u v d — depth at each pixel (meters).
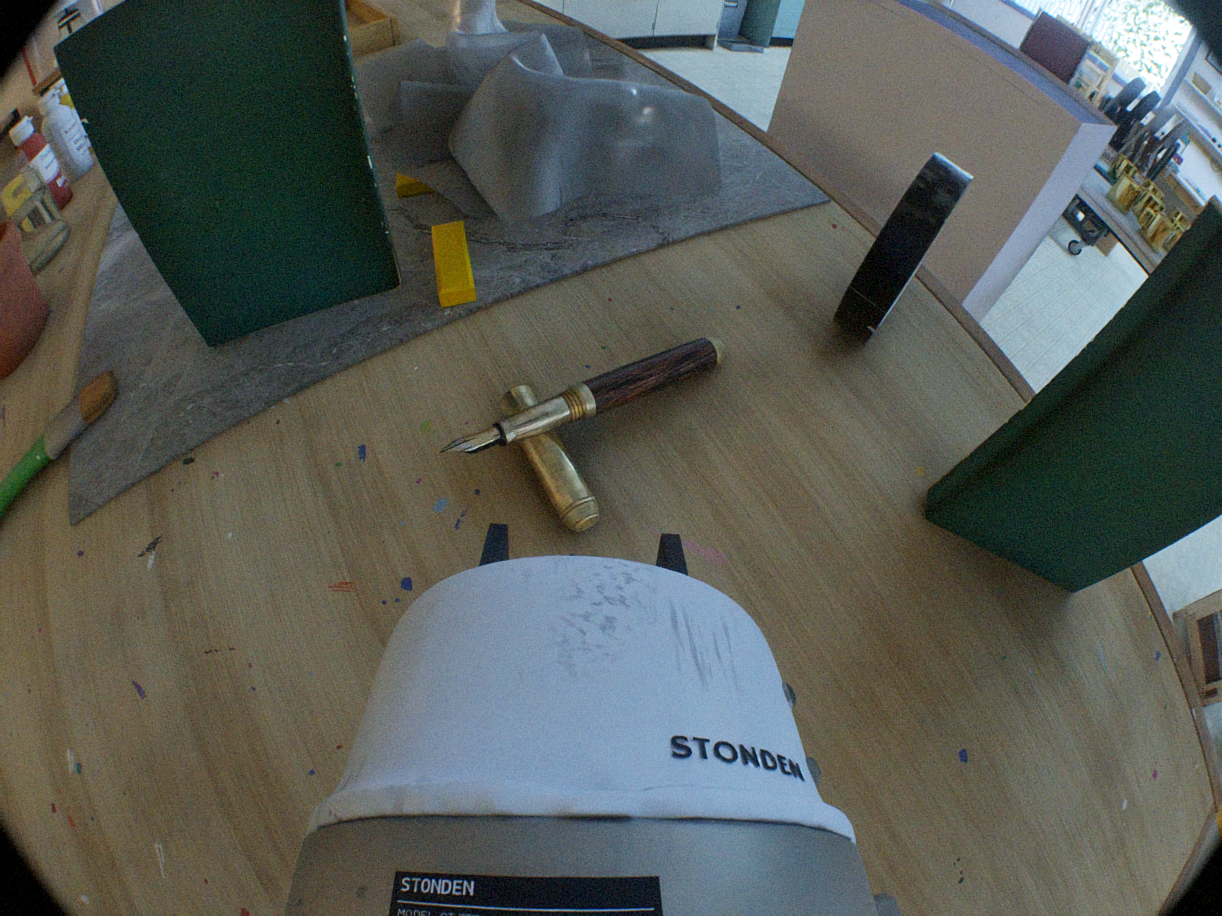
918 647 0.183
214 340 0.214
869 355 0.252
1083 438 0.132
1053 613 0.192
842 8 0.654
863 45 0.676
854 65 0.719
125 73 0.089
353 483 0.196
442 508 0.195
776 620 0.185
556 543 0.193
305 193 0.175
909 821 0.148
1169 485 0.119
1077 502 0.154
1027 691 0.173
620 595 0.081
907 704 0.171
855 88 0.749
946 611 0.190
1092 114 0.634
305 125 0.150
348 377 0.218
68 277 0.244
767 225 0.294
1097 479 0.140
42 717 0.118
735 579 0.192
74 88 0.078
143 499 0.179
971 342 0.269
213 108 0.124
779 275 0.272
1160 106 1.886
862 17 0.637
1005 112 0.542
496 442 0.183
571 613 0.076
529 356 0.231
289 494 0.190
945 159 0.178
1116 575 0.203
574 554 0.191
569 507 0.186
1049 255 1.939
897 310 0.272
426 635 0.076
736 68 2.396
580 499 0.187
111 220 0.272
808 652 0.180
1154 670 0.175
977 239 0.718
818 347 0.250
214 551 0.175
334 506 0.190
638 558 0.193
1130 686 0.172
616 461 0.211
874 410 0.235
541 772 0.052
